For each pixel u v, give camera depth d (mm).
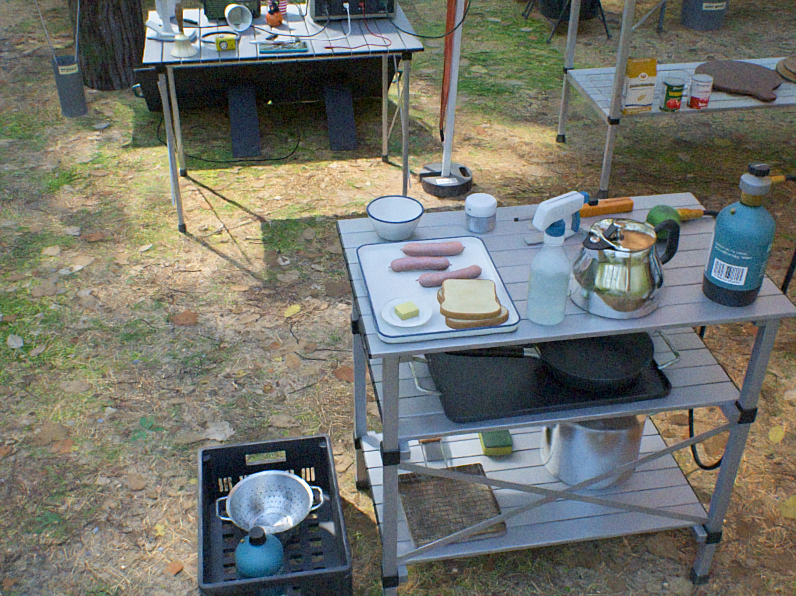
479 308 1598
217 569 2067
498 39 4963
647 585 2051
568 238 1852
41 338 2775
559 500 2030
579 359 1876
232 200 3484
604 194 3504
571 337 1596
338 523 2027
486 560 2103
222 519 2061
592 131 4006
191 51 2960
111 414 2500
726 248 1607
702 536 1967
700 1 5021
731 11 5377
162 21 3067
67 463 2348
